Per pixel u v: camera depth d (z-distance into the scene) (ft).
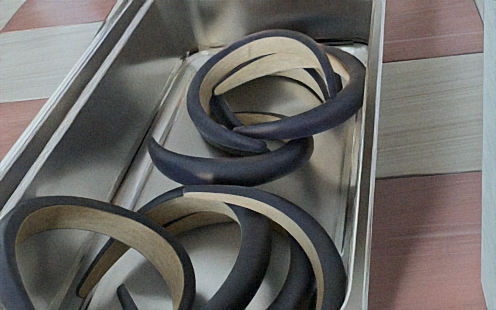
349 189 1.997
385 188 1.984
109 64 2.156
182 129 2.409
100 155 2.042
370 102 1.613
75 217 1.719
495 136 0.970
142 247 1.765
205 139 2.335
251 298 1.571
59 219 1.687
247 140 1.923
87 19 3.353
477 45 2.547
